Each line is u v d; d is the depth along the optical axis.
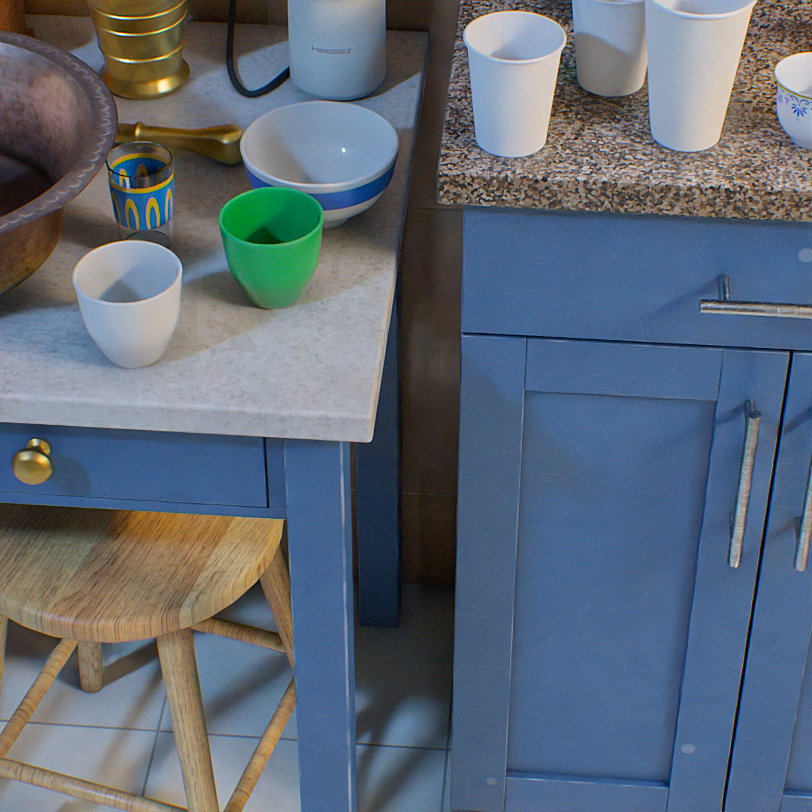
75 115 1.685
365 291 1.665
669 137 1.603
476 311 1.686
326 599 1.702
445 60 2.029
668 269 1.644
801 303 1.610
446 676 2.363
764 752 1.990
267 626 2.425
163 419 1.559
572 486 1.807
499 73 1.546
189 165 1.812
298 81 1.895
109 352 1.568
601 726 1.997
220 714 2.316
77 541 1.882
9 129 1.755
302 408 1.548
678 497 1.805
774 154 1.605
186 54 1.966
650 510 1.817
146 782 2.238
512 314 1.684
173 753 2.271
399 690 2.346
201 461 1.634
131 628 1.808
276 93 1.910
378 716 2.315
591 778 2.043
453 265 2.183
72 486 1.662
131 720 2.308
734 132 1.630
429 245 2.170
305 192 1.665
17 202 1.746
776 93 1.678
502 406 1.746
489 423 1.759
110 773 2.248
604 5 1.613
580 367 1.713
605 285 1.659
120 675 2.362
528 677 1.963
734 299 1.657
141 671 2.367
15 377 1.576
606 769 2.036
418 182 2.121
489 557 1.858
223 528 1.897
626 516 1.824
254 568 1.862
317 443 1.596
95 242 1.718
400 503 2.334
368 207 1.707
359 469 2.271
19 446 1.640
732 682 1.933
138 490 1.659
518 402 1.742
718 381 1.711
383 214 1.753
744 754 1.994
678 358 1.699
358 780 2.241
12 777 2.011
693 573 1.860
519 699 1.983
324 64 1.865
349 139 1.770
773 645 1.898
